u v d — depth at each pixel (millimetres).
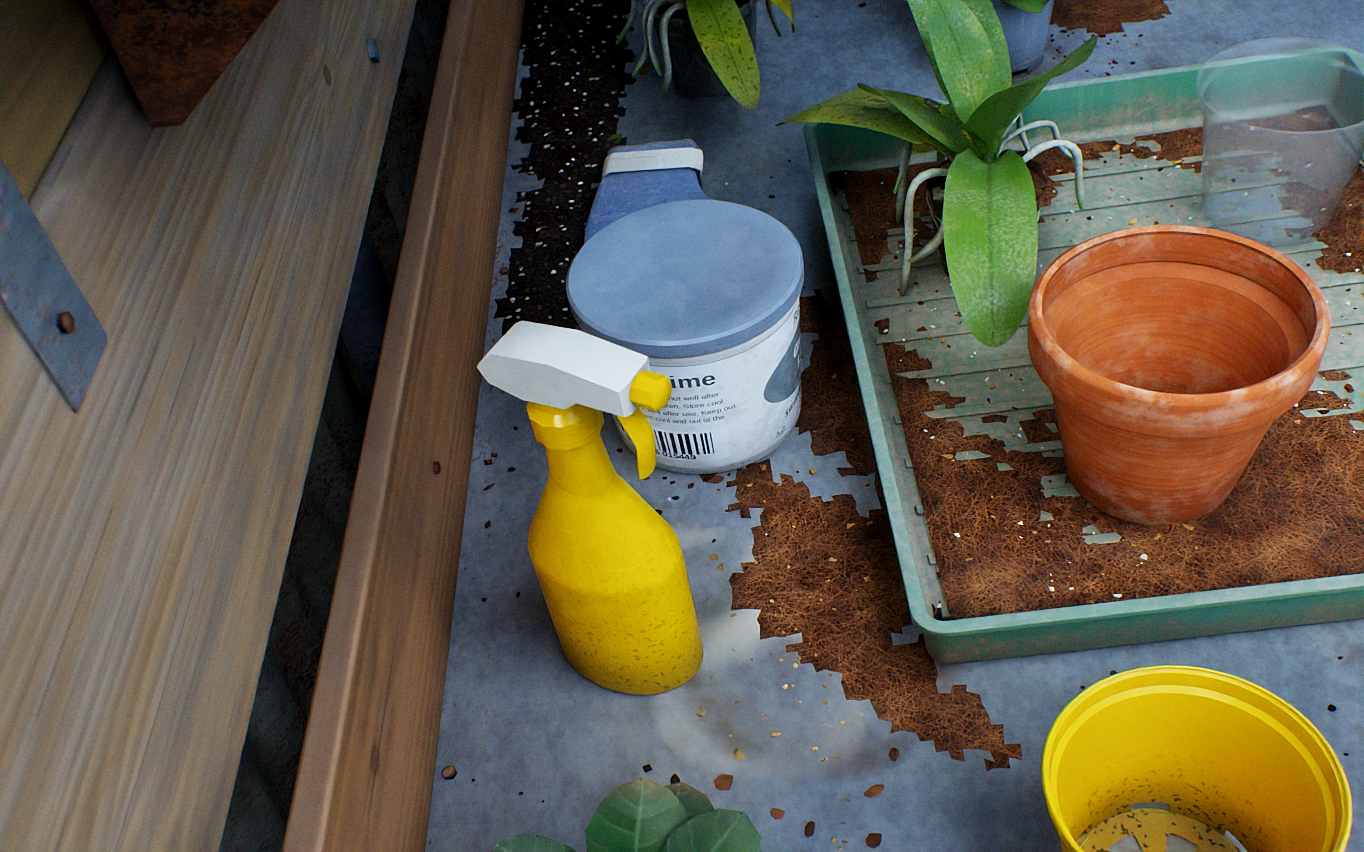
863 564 818
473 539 878
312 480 1039
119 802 476
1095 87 1060
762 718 755
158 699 512
